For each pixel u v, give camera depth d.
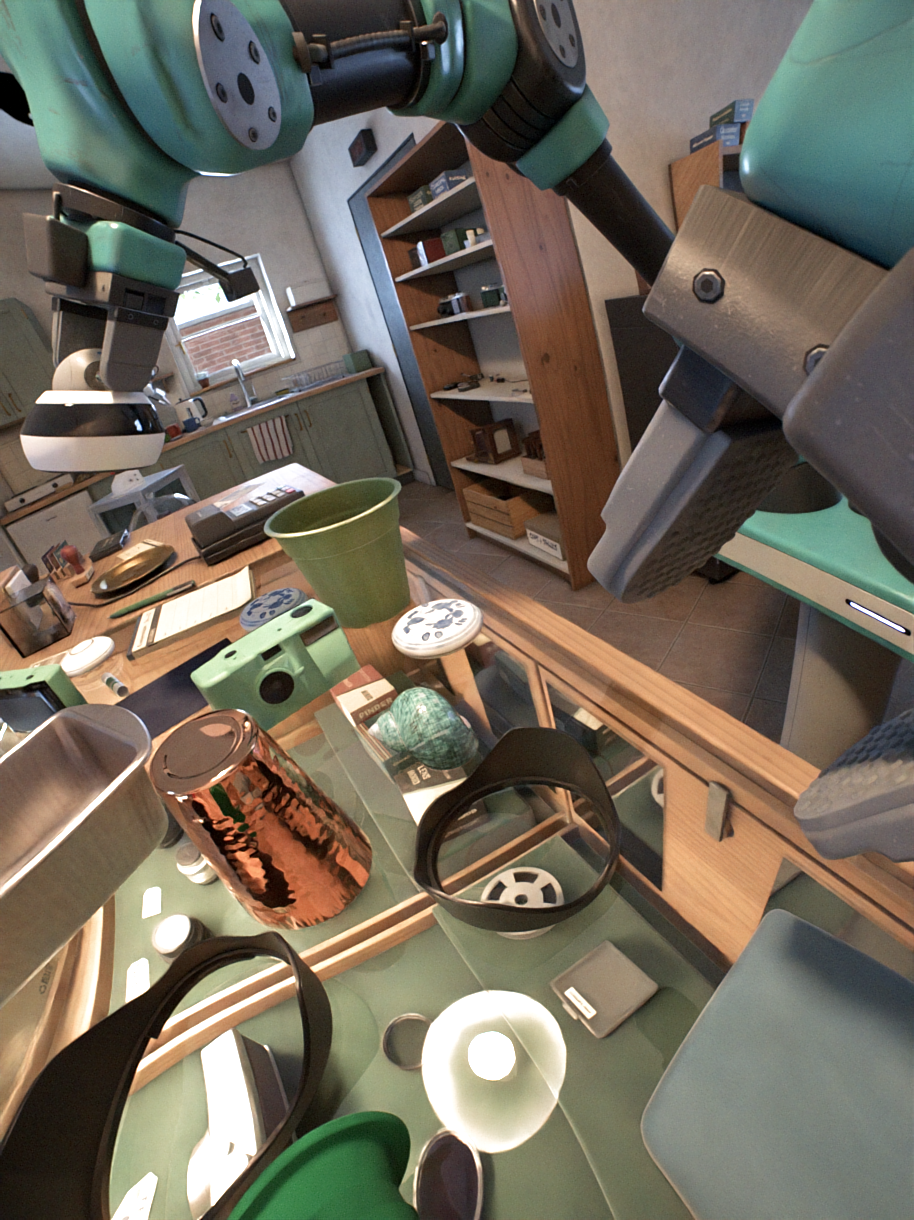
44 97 0.264
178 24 0.230
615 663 0.363
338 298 3.561
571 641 0.396
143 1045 0.196
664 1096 0.143
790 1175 0.128
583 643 0.390
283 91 0.267
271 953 0.223
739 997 0.160
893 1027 0.144
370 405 3.537
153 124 0.259
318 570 0.439
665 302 0.063
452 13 0.345
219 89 0.239
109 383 0.322
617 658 0.367
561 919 0.212
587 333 1.741
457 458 2.622
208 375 3.580
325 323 3.681
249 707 0.371
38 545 2.811
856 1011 0.148
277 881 0.225
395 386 3.502
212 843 0.211
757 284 0.052
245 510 0.753
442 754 0.308
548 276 1.590
